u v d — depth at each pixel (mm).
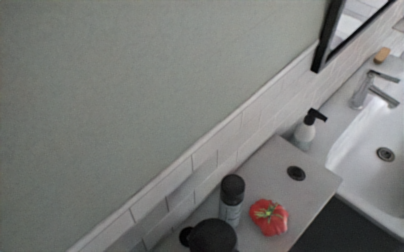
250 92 687
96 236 536
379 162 1213
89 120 391
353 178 1172
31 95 317
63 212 451
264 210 779
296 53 756
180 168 642
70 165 410
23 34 279
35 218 416
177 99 503
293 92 895
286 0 584
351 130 1207
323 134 1120
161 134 524
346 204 1000
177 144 581
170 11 391
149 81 432
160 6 375
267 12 558
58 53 313
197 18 434
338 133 1122
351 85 1257
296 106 989
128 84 406
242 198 678
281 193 847
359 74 1293
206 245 609
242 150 850
